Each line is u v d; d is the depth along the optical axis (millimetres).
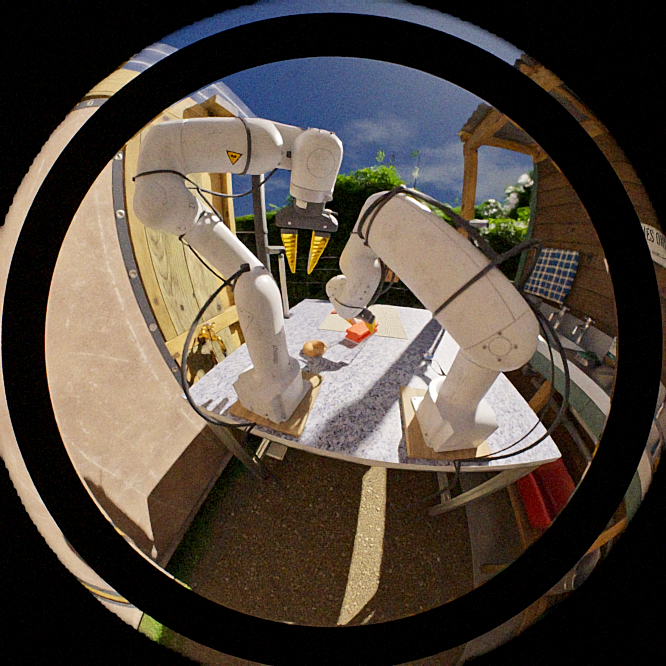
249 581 303
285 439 286
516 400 327
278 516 590
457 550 377
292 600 258
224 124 96
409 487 709
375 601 253
